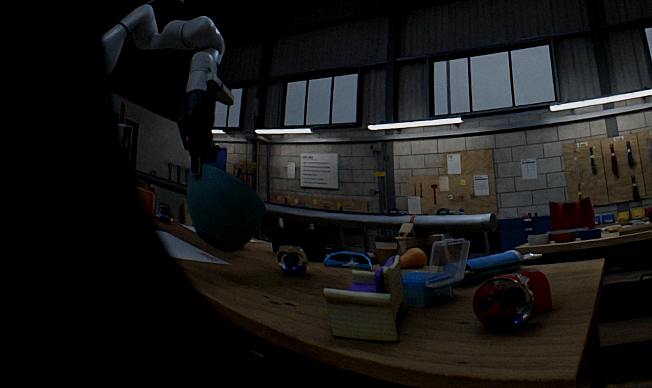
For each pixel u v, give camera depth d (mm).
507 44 6329
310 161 5845
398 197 5433
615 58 6110
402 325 399
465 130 5697
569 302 538
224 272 448
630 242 1702
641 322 1737
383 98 6397
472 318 462
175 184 2482
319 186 5624
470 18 6808
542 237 1801
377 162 5611
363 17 7188
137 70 7215
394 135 5809
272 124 6522
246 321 267
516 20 6653
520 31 6554
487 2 6889
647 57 5886
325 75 6714
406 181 5513
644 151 5237
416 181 5497
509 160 5489
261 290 417
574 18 6528
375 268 932
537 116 5717
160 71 7872
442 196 5350
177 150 5534
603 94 5712
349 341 297
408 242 2015
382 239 898
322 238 953
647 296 1919
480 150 5590
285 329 277
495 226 2208
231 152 6137
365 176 5640
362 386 267
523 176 5357
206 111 533
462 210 5110
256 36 7550
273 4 7072
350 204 5414
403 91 6426
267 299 377
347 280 685
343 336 304
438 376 244
